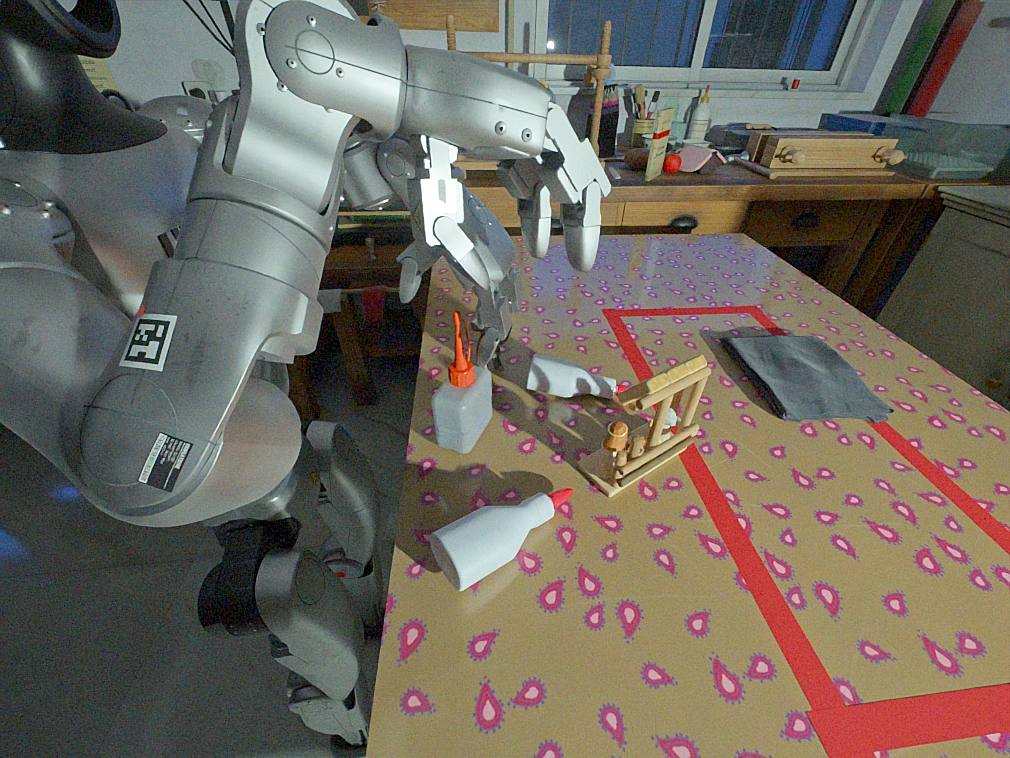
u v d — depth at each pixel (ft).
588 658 1.126
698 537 1.414
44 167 0.852
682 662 1.123
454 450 1.654
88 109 0.984
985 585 1.307
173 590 3.861
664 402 1.398
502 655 1.127
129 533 4.292
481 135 0.731
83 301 0.663
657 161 4.189
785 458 1.699
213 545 4.212
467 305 2.636
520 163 0.959
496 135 0.733
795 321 2.574
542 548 1.370
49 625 3.609
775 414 1.905
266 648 3.511
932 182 4.441
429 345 2.277
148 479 0.530
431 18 4.730
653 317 2.572
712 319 2.569
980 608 1.252
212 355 0.544
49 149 0.879
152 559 4.085
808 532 1.438
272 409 0.664
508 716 1.024
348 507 2.399
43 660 3.407
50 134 0.900
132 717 3.135
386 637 1.154
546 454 1.686
